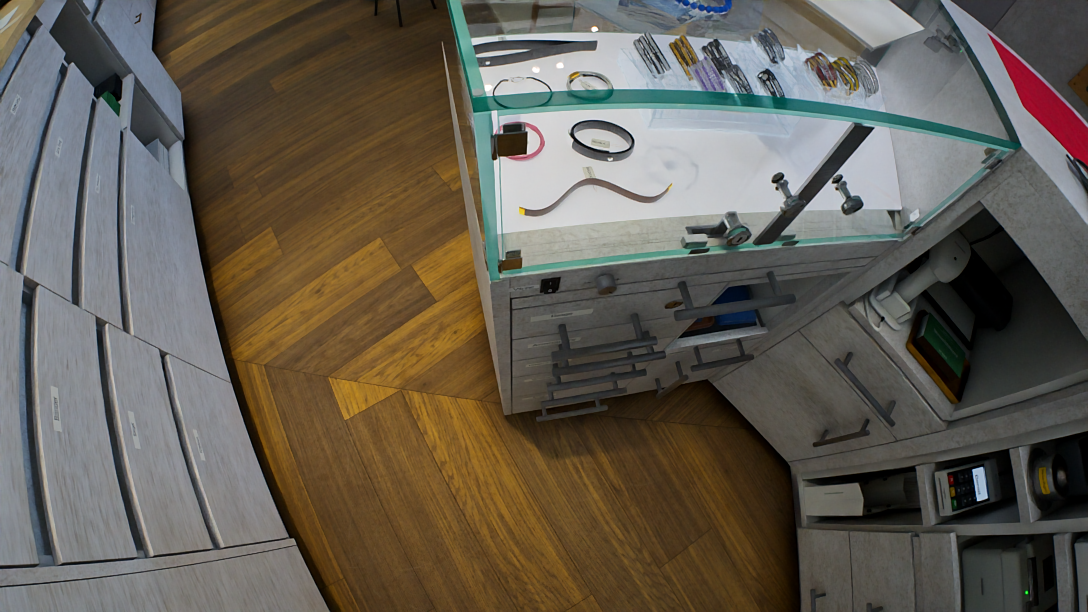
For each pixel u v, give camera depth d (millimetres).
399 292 1201
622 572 934
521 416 1077
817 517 896
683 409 1093
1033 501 333
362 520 963
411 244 1264
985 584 424
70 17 721
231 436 855
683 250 381
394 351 1133
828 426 758
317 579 898
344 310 1176
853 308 557
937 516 515
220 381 933
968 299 545
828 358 658
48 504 311
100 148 715
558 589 917
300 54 1692
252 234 1275
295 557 826
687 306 424
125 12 1049
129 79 998
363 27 1772
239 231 1280
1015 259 514
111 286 624
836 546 747
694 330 716
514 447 1047
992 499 471
